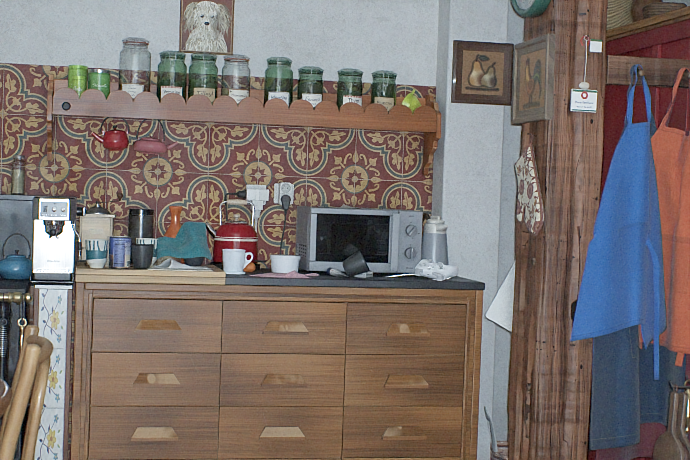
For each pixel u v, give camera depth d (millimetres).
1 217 4738
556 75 3876
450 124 5034
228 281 4456
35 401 2657
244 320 4489
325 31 5087
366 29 5121
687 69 3952
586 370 3935
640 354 4061
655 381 4090
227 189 5018
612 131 5010
